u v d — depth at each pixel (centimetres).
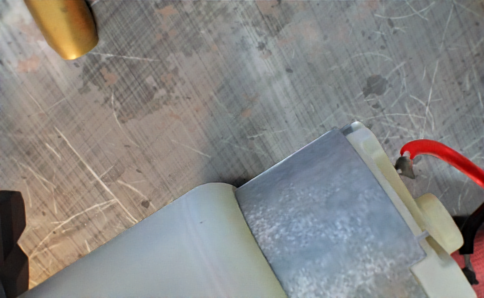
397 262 8.8
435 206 10.1
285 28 38.2
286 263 9.0
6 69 37.8
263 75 39.3
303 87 39.8
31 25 36.9
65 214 42.1
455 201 44.2
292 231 9.2
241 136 40.9
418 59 39.7
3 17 36.5
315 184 9.4
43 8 34.4
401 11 38.3
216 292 8.8
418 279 8.8
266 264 9.0
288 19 38.0
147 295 9.1
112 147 40.4
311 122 40.9
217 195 9.8
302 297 8.9
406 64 39.8
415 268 8.8
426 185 43.5
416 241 8.8
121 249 9.8
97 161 40.7
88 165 40.8
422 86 40.5
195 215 9.5
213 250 9.1
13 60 37.6
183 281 9.0
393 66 39.8
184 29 37.7
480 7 38.7
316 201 9.2
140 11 37.1
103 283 9.4
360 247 8.9
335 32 38.5
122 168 41.1
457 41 39.4
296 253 9.0
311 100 40.2
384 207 8.9
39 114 39.1
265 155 41.6
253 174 42.1
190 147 40.9
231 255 9.0
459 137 42.2
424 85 40.5
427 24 38.8
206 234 9.2
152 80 38.8
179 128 40.3
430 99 40.9
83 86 38.6
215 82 39.2
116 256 9.7
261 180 10.1
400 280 8.8
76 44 35.4
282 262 9.0
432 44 39.4
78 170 40.9
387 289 8.8
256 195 9.8
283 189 9.6
